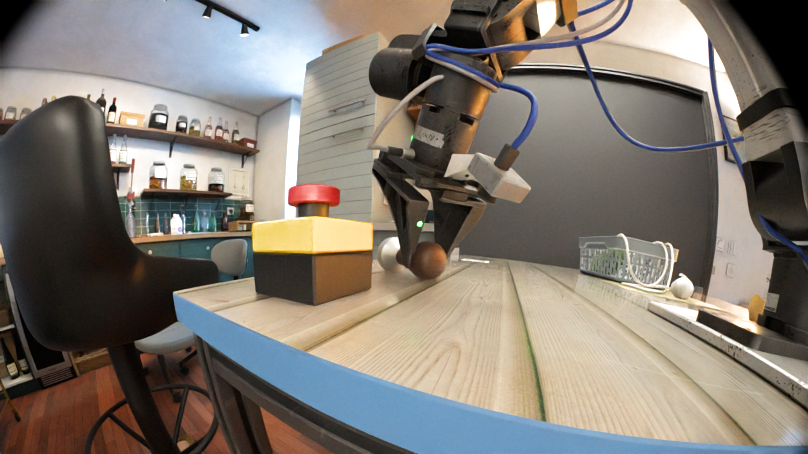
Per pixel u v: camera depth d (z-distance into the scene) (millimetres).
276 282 156
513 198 149
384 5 861
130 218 1250
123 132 1068
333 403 84
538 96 645
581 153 635
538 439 50
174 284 386
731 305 268
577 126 609
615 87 467
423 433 67
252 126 2265
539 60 959
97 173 181
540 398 58
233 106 1941
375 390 73
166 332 986
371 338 100
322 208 162
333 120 1182
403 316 131
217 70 1283
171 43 793
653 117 423
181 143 1625
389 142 1235
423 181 184
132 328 298
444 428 63
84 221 186
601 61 743
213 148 1933
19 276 138
